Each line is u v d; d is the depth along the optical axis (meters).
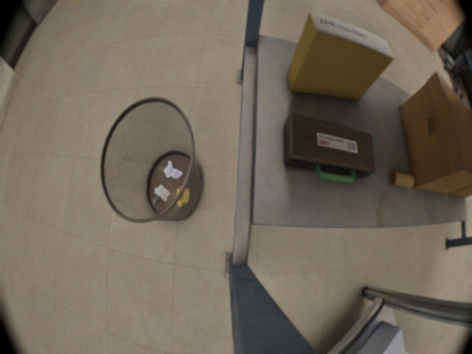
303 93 0.540
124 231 0.605
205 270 0.604
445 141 0.345
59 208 0.587
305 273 0.625
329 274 0.628
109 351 0.491
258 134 0.496
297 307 0.596
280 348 0.097
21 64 0.760
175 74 0.758
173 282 0.586
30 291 0.465
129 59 0.768
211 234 0.632
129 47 0.786
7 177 0.560
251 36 0.557
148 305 0.558
